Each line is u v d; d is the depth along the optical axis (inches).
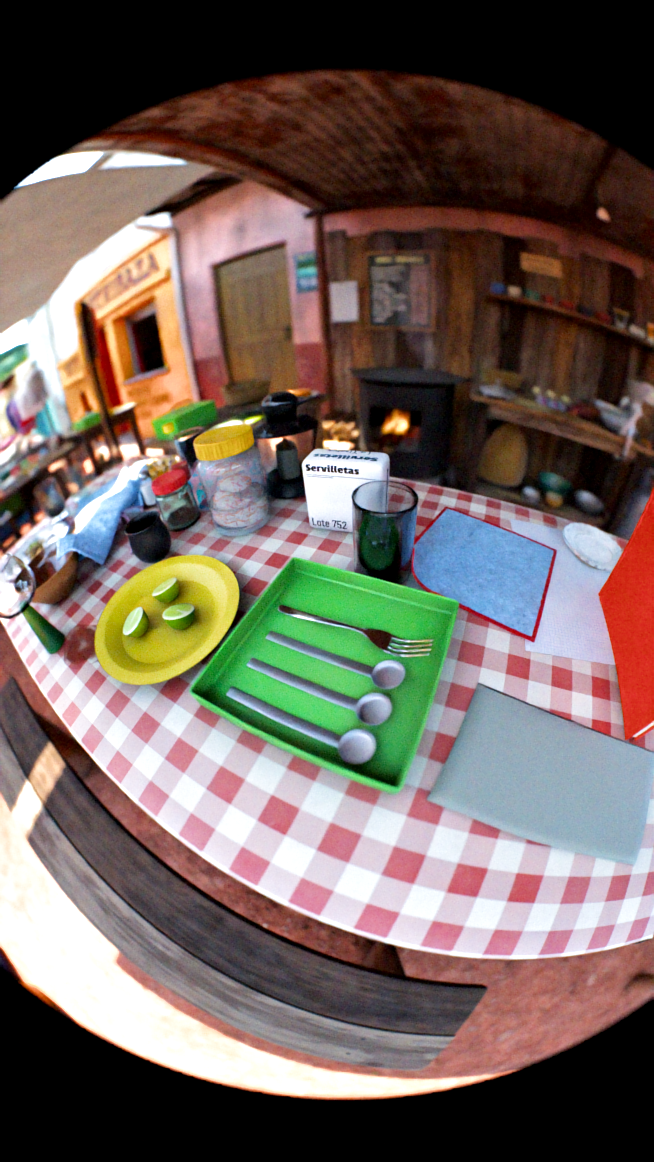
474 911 6.16
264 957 10.07
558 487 71.47
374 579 15.99
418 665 13.43
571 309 41.43
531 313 50.97
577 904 5.13
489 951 4.74
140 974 10.42
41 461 59.15
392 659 13.73
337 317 71.16
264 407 19.99
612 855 6.04
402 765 10.40
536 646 13.76
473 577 17.21
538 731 10.68
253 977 8.56
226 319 91.60
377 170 26.68
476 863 7.53
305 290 74.40
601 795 8.07
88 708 11.86
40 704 39.15
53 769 18.08
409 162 22.11
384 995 7.62
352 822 9.11
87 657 14.07
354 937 19.86
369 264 56.37
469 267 48.64
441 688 12.75
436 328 64.73
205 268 73.35
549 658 13.22
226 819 9.07
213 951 9.82
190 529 22.18
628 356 44.46
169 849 26.68
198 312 89.06
